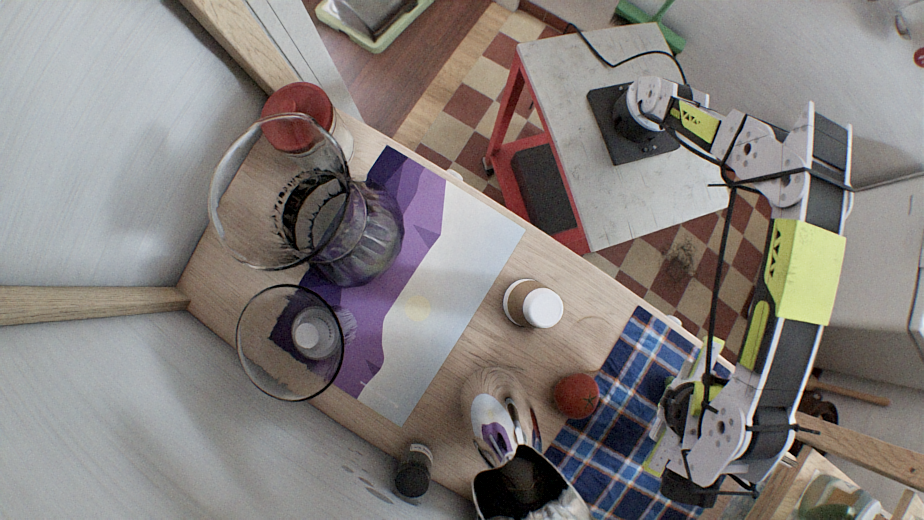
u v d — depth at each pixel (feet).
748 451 0.808
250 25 1.142
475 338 1.767
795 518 1.387
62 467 0.583
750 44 2.964
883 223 2.616
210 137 1.481
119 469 0.722
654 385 1.746
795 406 0.797
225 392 1.395
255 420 1.360
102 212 1.118
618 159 2.014
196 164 1.493
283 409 1.571
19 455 0.497
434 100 4.663
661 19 3.498
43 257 0.924
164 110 1.159
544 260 1.776
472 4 4.723
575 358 1.759
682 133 1.330
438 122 4.663
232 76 1.382
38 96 0.655
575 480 1.734
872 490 2.430
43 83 0.650
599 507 1.727
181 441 0.985
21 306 0.792
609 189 2.058
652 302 4.565
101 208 1.105
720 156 1.090
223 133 1.546
